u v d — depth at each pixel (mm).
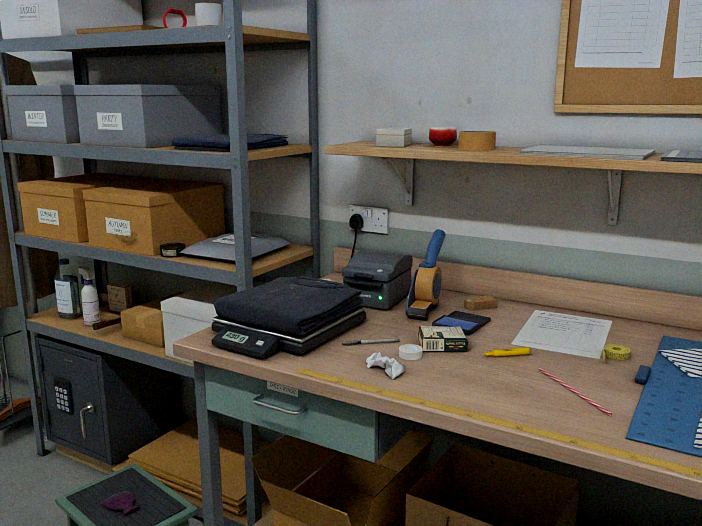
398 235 2176
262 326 1615
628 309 1827
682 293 1768
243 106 1898
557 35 1789
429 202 2092
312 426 1526
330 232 2314
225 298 1705
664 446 1172
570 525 1715
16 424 3097
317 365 1529
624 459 1139
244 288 2015
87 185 2446
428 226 2112
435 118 2021
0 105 2708
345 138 2200
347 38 2117
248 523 2238
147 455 2569
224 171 2505
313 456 2098
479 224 2022
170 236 2285
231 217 2537
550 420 1273
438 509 1640
